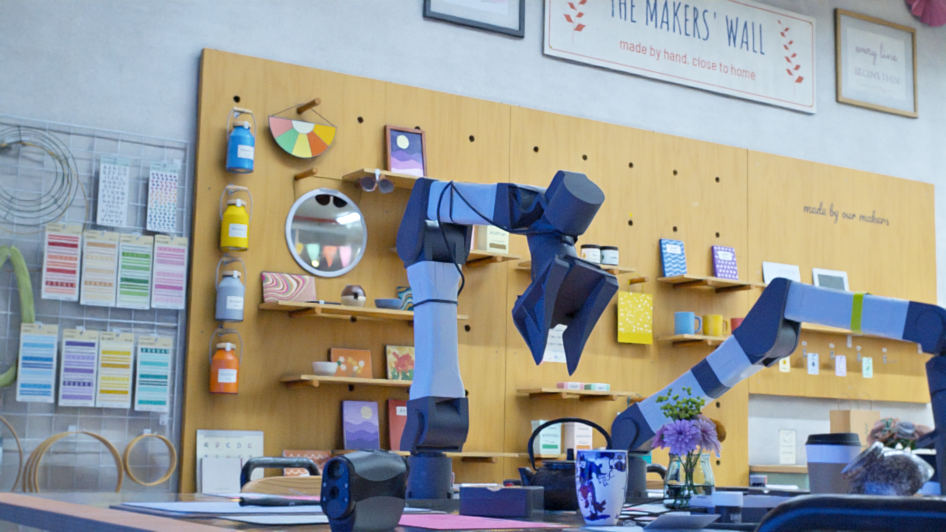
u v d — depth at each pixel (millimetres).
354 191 4658
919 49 6482
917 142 6403
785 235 5779
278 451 4405
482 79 5068
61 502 1735
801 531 748
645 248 5346
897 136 6329
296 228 4515
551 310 1547
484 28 5074
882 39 6327
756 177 5721
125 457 4117
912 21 6475
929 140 6453
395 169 4714
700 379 2040
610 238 5254
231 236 4295
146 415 4235
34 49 4161
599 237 5225
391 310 4482
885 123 6292
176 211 4358
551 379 5031
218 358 4239
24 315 4019
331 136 4596
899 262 6162
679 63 5596
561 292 1579
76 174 4193
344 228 4614
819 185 5926
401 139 4762
